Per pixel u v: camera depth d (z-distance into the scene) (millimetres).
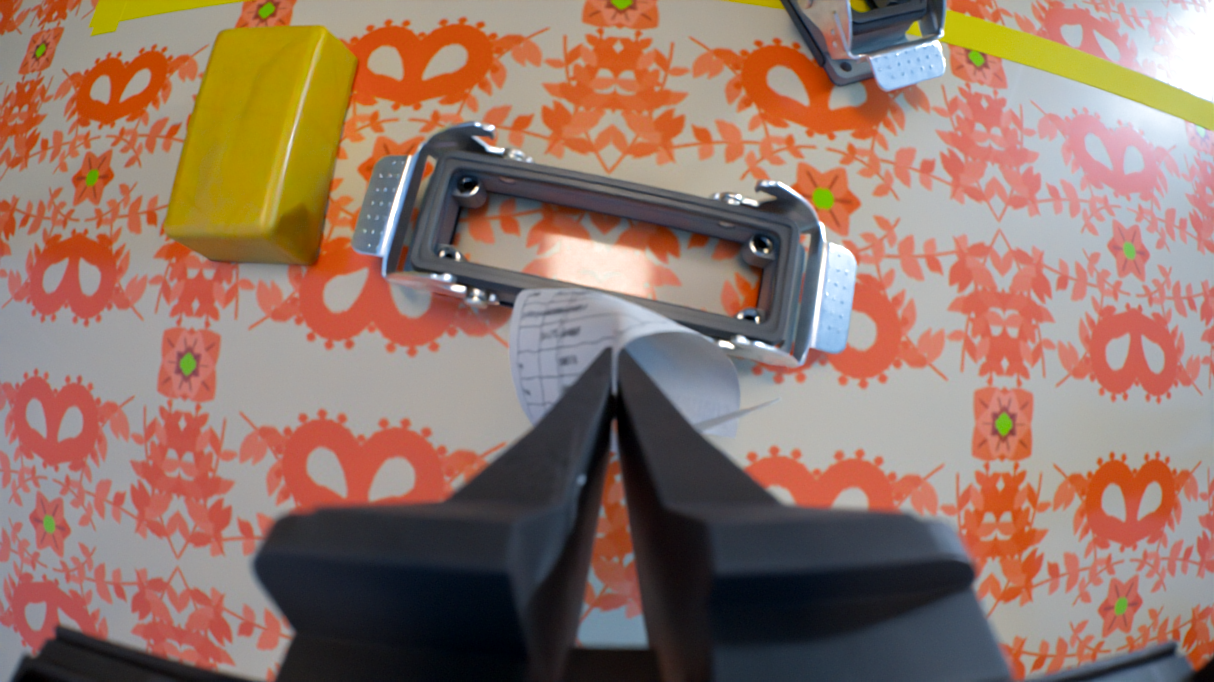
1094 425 198
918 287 205
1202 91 219
